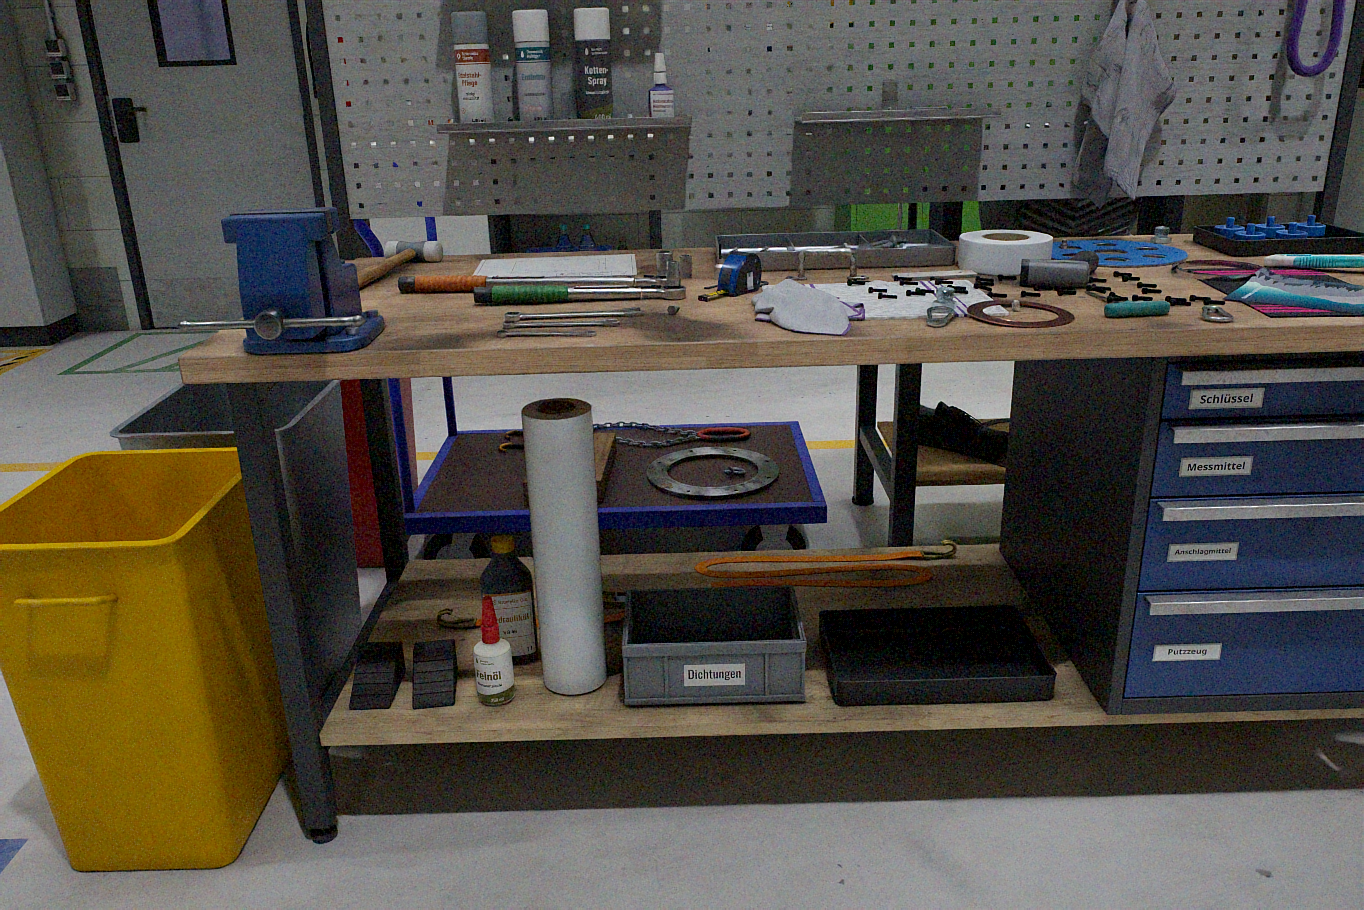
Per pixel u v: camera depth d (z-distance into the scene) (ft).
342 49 6.612
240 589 5.868
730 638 6.449
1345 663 5.606
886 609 6.522
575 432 5.518
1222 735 6.649
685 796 6.249
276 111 16.582
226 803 5.707
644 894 5.531
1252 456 5.200
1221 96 6.736
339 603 7.639
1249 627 5.528
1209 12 6.567
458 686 6.152
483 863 5.776
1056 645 6.388
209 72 16.381
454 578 7.429
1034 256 5.965
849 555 7.594
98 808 5.622
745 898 5.485
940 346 4.834
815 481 8.748
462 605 7.060
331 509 7.444
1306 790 6.143
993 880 5.554
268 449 5.177
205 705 5.453
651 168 6.868
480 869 5.734
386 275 6.514
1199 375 4.973
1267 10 6.565
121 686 5.337
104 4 16.042
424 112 6.742
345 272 5.013
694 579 7.316
